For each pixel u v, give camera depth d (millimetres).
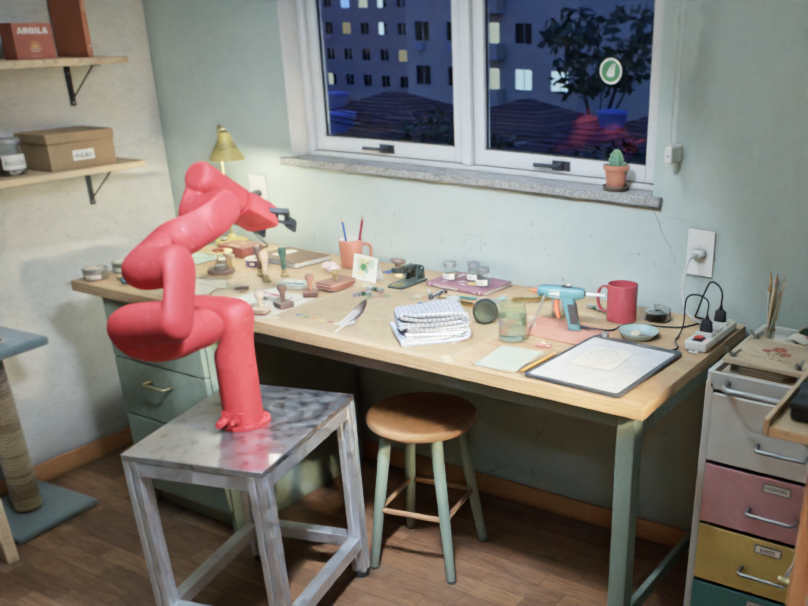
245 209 2029
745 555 2001
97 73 2810
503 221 2573
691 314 2414
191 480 1961
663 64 2168
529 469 2911
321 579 2297
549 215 2494
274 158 2885
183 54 2888
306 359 2821
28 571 2517
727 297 2345
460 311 2117
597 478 2795
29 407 2898
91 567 2549
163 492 2904
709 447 1931
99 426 3159
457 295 2502
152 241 1744
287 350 2736
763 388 1827
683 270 2372
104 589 2453
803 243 2190
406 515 2502
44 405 2946
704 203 2268
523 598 2490
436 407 2496
